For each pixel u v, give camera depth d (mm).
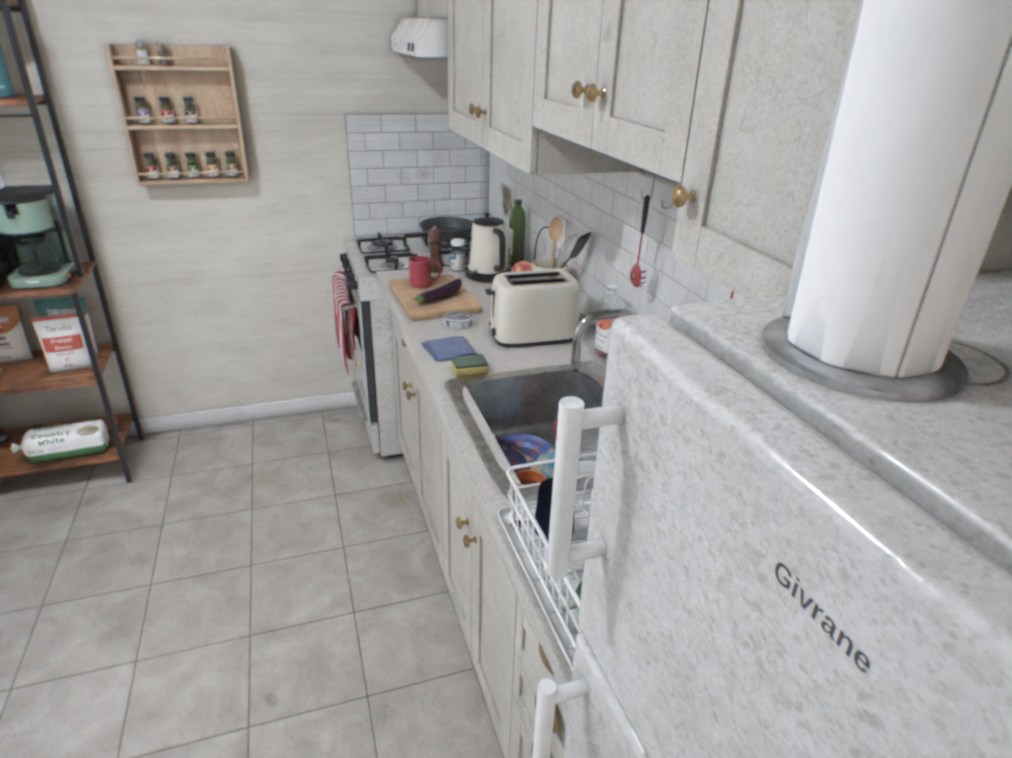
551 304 1980
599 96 1296
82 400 3011
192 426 3226
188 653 2079
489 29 1870
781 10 828
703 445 484
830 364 494
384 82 2811
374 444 2969
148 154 2604
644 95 1155
